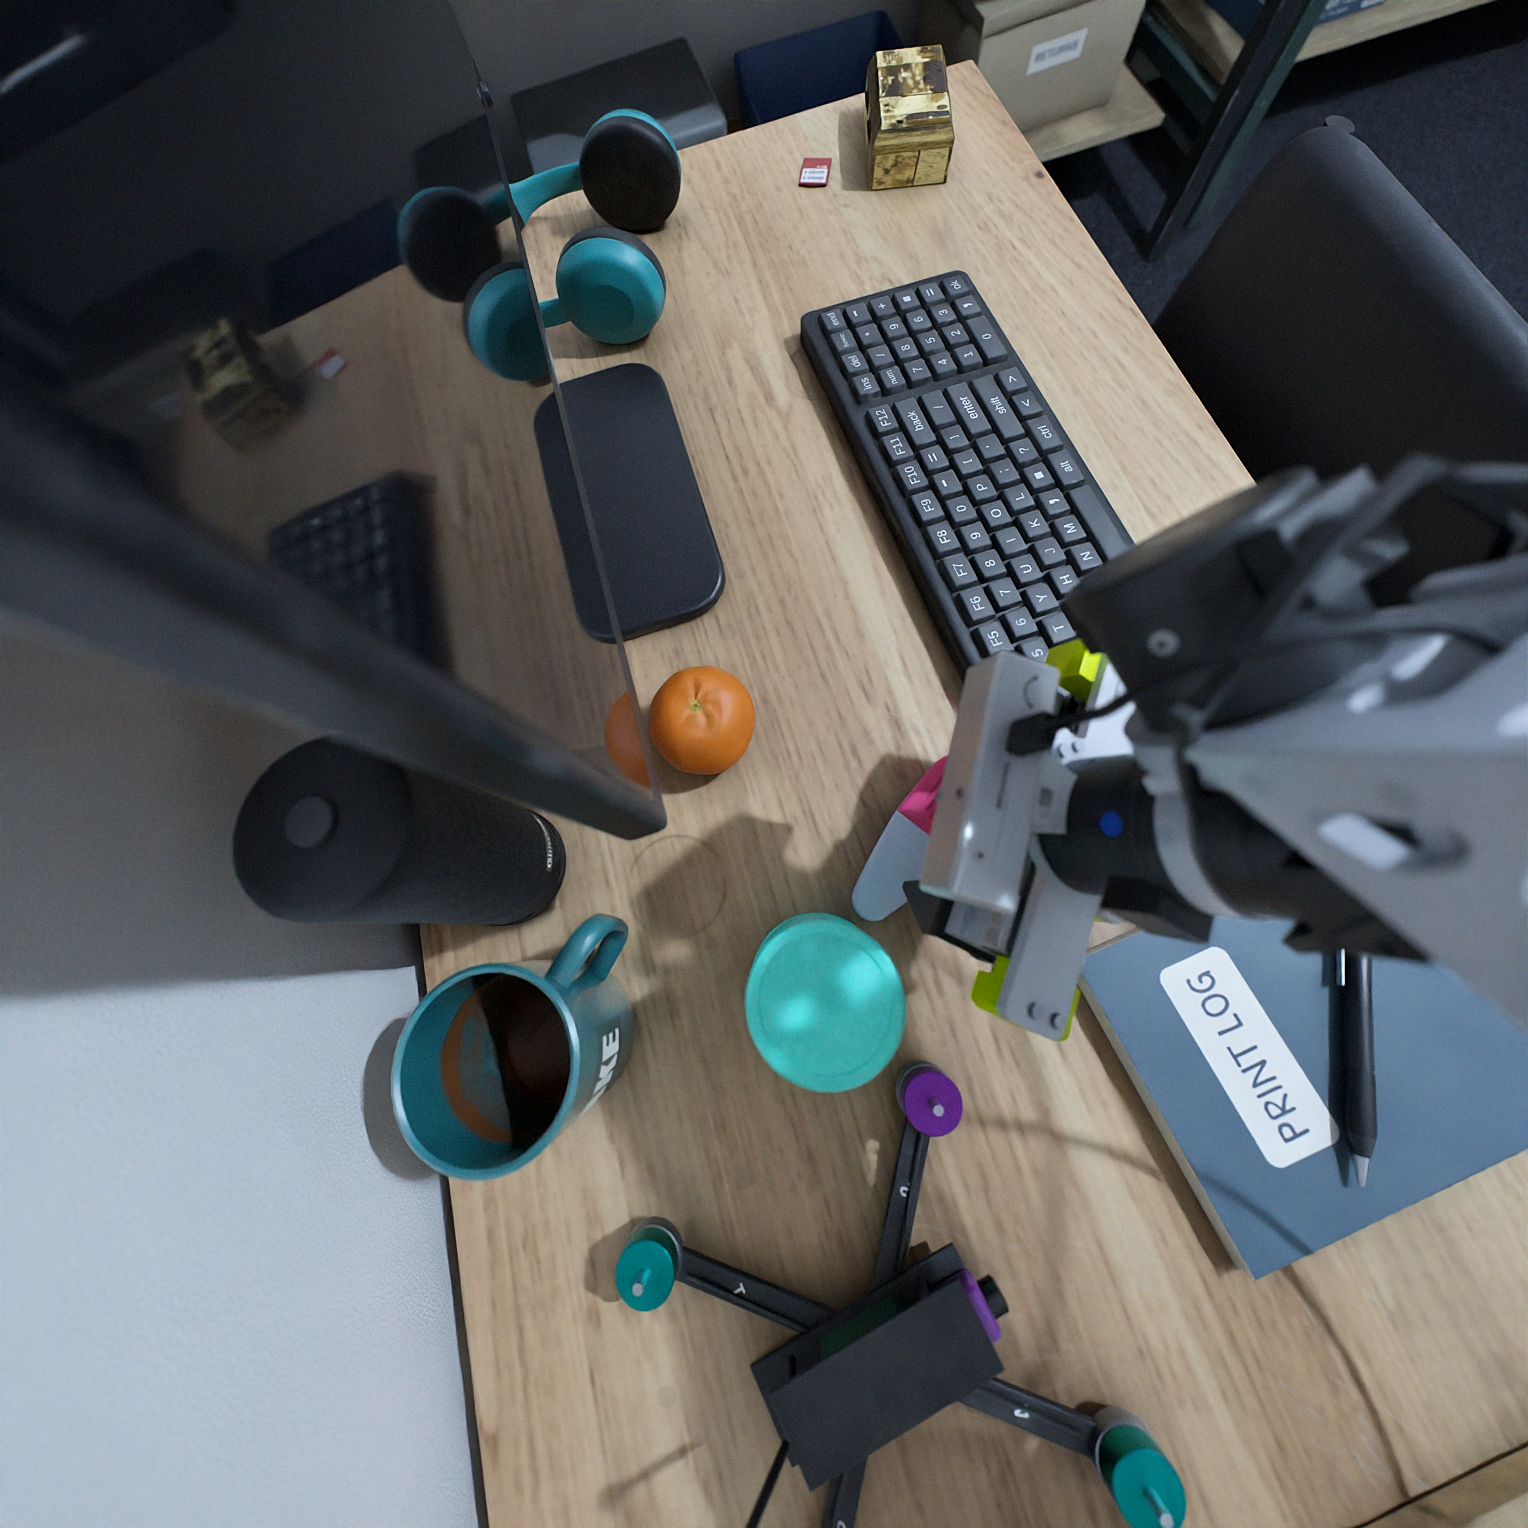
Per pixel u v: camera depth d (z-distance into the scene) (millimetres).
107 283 70
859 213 507
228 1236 228
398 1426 274
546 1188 324
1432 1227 286
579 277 433
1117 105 1277
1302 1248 277
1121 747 253
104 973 214
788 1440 256
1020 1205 303
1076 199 1477
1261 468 442
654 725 347
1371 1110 280
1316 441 405
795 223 510
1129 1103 311
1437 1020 297
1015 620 365
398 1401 278
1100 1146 307
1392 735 106
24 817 204
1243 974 310
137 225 77
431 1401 296
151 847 243
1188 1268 290
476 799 280
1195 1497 267
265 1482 216
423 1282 313
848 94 1324
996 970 242
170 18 97
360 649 95
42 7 73
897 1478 278
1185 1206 297
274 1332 234
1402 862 115
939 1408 254
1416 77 1488
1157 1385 279
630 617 404
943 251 486
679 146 1128
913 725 378
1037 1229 299
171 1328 202
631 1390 296
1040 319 458
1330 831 123
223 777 285
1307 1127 290
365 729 110
